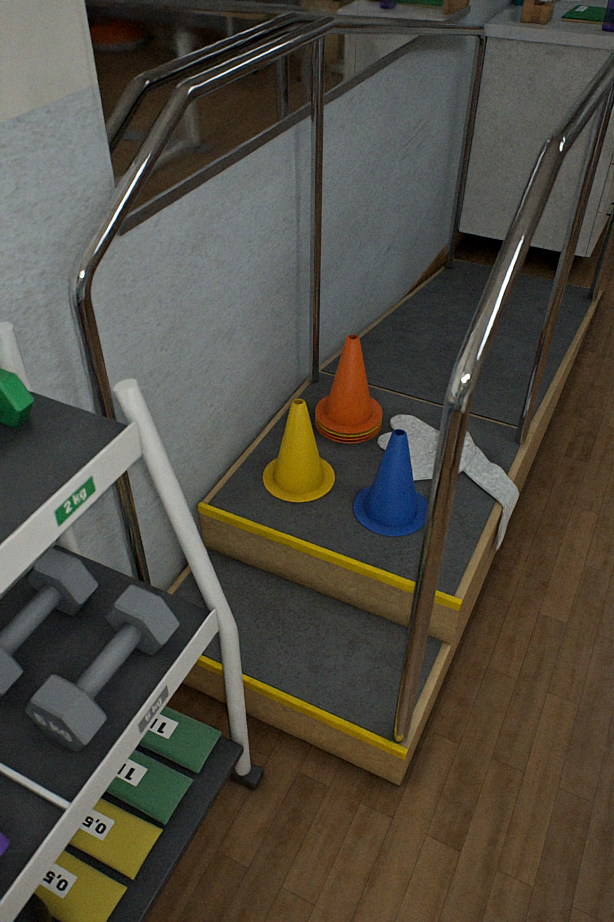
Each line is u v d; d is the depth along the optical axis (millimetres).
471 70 2780
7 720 1033
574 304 2865
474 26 2431
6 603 1184
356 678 1559
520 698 1680
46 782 968
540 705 1667
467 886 1389
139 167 1143
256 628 1653
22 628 1077
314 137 1664
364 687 1543
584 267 3226
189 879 1398
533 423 1996
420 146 2514
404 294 2875
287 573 1747
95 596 1194
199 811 1333
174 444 1626
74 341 1227
